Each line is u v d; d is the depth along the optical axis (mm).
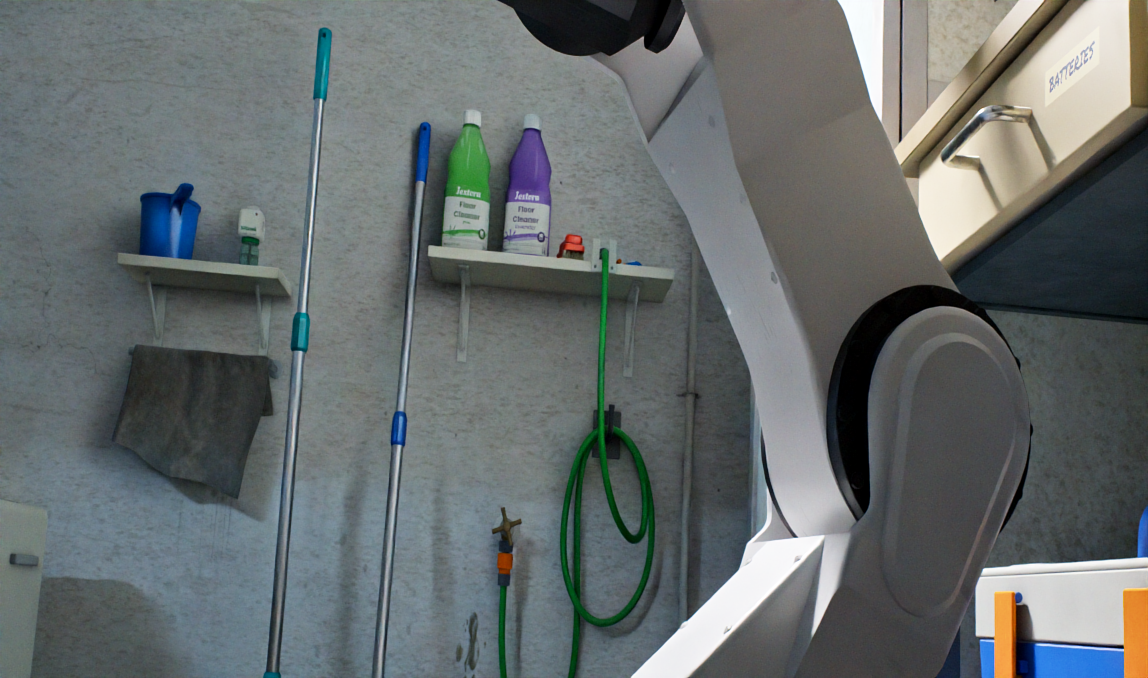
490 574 2411
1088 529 1278
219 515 2386
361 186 2502
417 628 2385
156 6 2522
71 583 2346
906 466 703
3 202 2439
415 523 2413
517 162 2413
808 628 709
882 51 1335
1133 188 870
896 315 751
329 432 2425
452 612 2394
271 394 2427
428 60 2551
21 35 2491
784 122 759
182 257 2350
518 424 2457
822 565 724
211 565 2371
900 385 718
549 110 2557
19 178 2449
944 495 707
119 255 2298
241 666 2349
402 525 2411
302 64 2529
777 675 716
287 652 2359
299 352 2257
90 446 2385
